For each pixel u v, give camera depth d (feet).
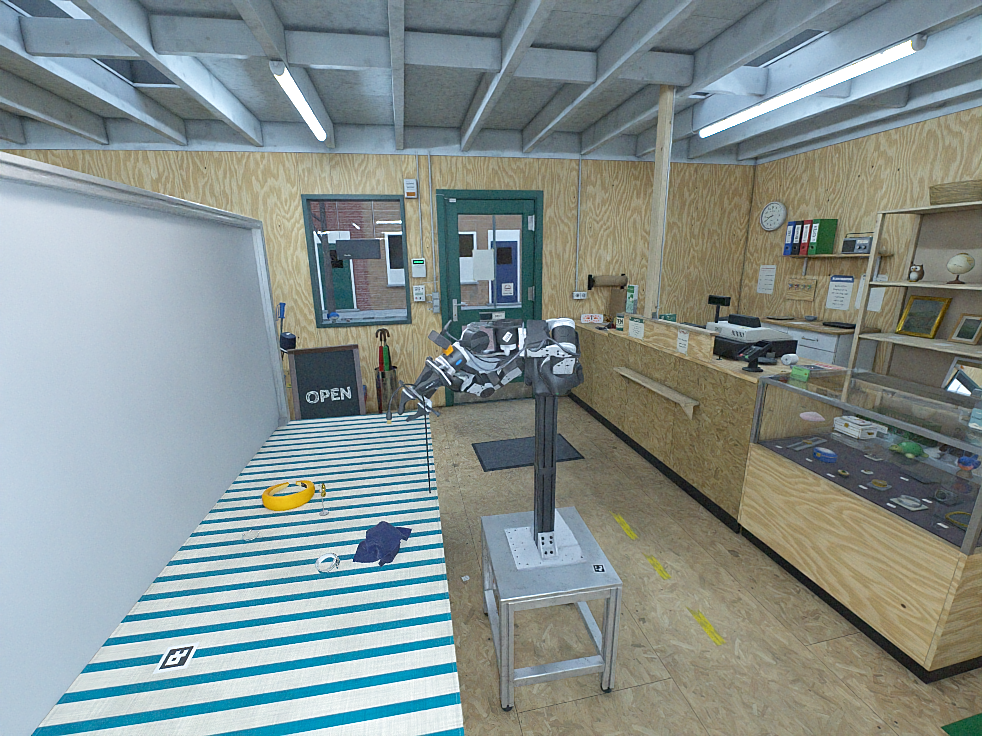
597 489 9.101
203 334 4.609
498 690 4.862
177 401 4.031
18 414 2.397
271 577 3.532
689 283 15.169
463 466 10.245
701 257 15.010
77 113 9.803
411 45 7.053
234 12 6.420
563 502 8.642
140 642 2.919
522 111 11.153
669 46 7.777
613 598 4.453
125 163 11.069
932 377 9.895
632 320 10.441
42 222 2.631
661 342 9.304
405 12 6.565
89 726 2.369
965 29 6.880
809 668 5.011
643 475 9.642
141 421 3.485
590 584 4.406
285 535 4.083
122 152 10.996
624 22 6.869
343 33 7.128
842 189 11.717
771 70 8.501
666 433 9.403
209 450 4.582
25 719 2.293
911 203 10.111
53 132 10.584
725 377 7.515
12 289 2.404
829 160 12.014
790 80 8.107
